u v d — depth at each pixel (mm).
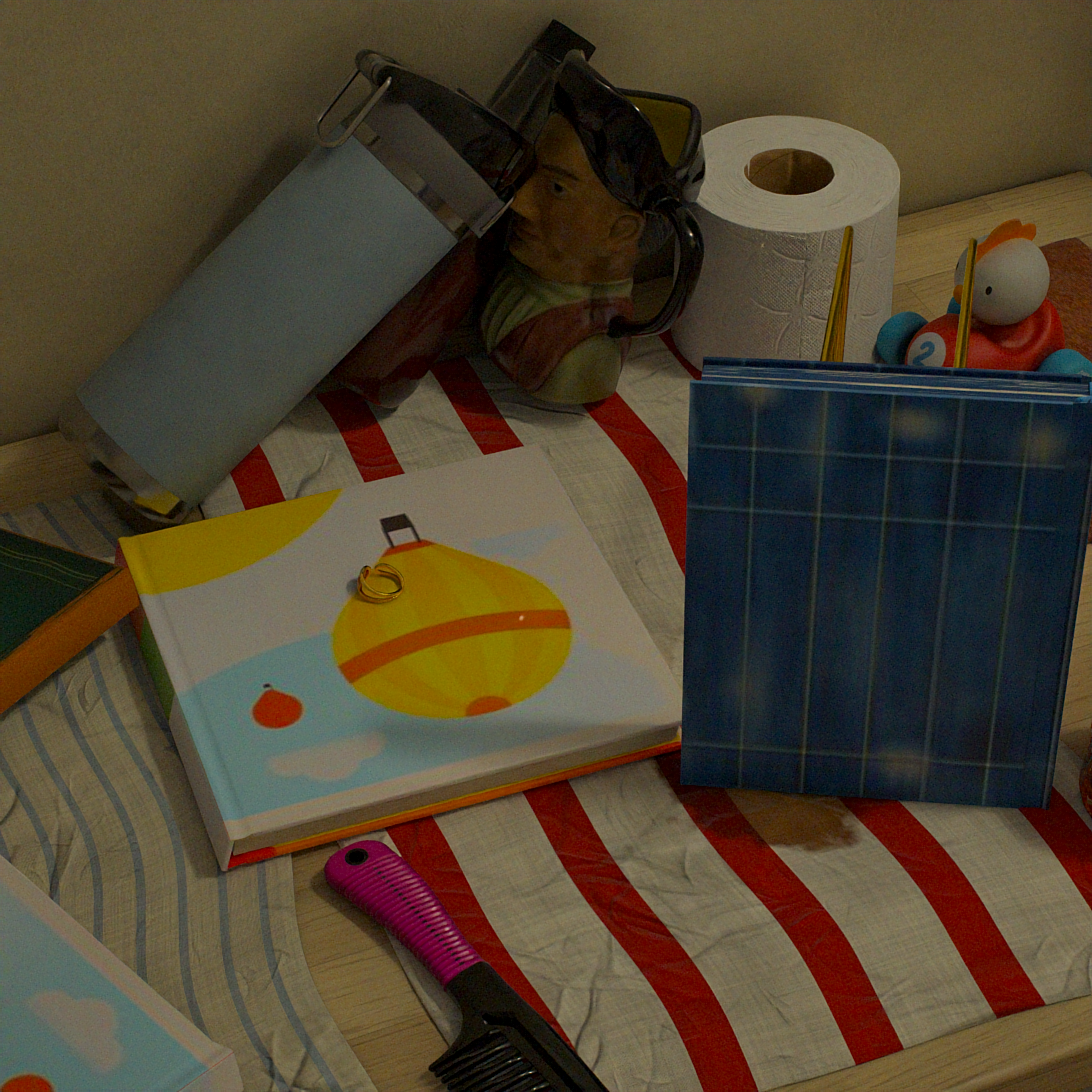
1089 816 1155
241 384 1268
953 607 1093
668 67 1405
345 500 1301
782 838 1150
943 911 1116
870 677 1122
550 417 1382
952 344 1352
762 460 1057
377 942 1111
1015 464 1044
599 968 1096
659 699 1188
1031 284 1338
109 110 1292
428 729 1176
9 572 1246
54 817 1169
